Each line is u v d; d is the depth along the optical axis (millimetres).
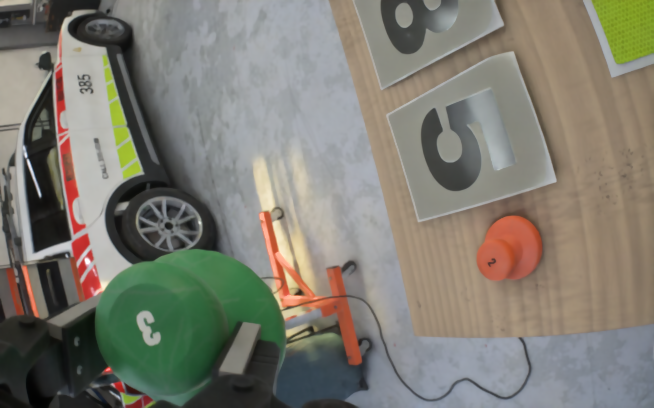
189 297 98
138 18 4071
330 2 522
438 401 1471
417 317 464
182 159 3291
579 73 288
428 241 444
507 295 366
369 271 1744
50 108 3843
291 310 2270
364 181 1714
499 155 355
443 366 1449
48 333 78
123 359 90
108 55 3751
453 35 378
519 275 340
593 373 933
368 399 1823
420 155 438
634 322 250
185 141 3197
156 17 3572
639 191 252
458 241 412
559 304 318
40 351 72
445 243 425
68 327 85
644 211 248
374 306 1739
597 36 267
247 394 72
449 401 1424
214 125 2750
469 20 359
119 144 3019
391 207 483
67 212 2462
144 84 3986
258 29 2211
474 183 383
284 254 2253
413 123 440
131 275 101
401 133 457
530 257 329
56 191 2956
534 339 1130
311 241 2046
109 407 2717
